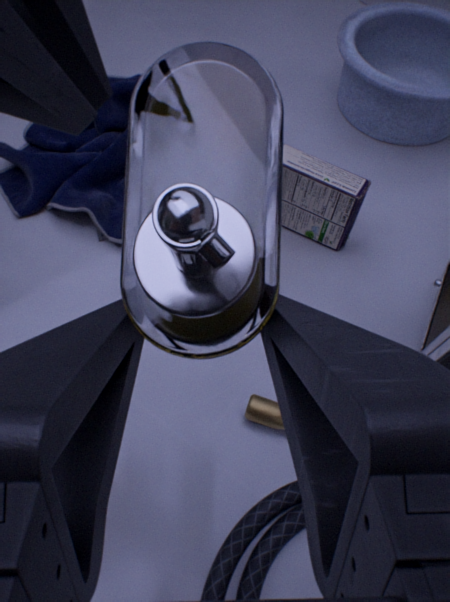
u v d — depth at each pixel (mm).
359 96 549
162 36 669
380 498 70
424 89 501
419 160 556
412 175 542
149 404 392
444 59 601
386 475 72
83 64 118
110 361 107
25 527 66
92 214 461
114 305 127
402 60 626
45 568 74
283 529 333
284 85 621
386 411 73
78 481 105
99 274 457
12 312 432
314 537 104
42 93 110
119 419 118
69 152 529
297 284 459
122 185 509
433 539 65
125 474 363
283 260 474
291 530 334
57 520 79
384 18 583
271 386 404
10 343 416
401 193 527
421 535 65
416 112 526
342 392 81
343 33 549
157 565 332
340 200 432
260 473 367
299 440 111
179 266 87
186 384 402
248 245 94
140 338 137
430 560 63
